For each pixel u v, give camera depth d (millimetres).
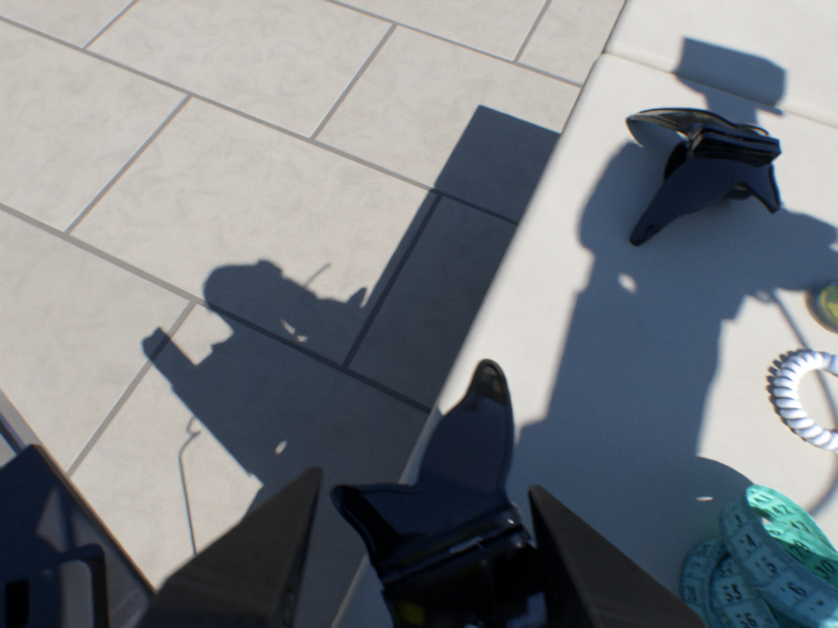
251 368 779
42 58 1044
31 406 752
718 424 236
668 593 110
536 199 288
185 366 779
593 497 222
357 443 735
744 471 227
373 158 949
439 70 1045
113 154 945
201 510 696
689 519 219
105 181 920
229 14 1106
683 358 249
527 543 138
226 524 689
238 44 1068
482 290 839
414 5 1125
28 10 1103
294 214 896
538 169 945
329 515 695
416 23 1101
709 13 353
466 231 885
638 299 262
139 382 769
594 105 316
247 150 953
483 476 144
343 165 942
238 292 832
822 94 323
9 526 171
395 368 782
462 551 132
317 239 876
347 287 839
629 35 342
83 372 774
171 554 673
